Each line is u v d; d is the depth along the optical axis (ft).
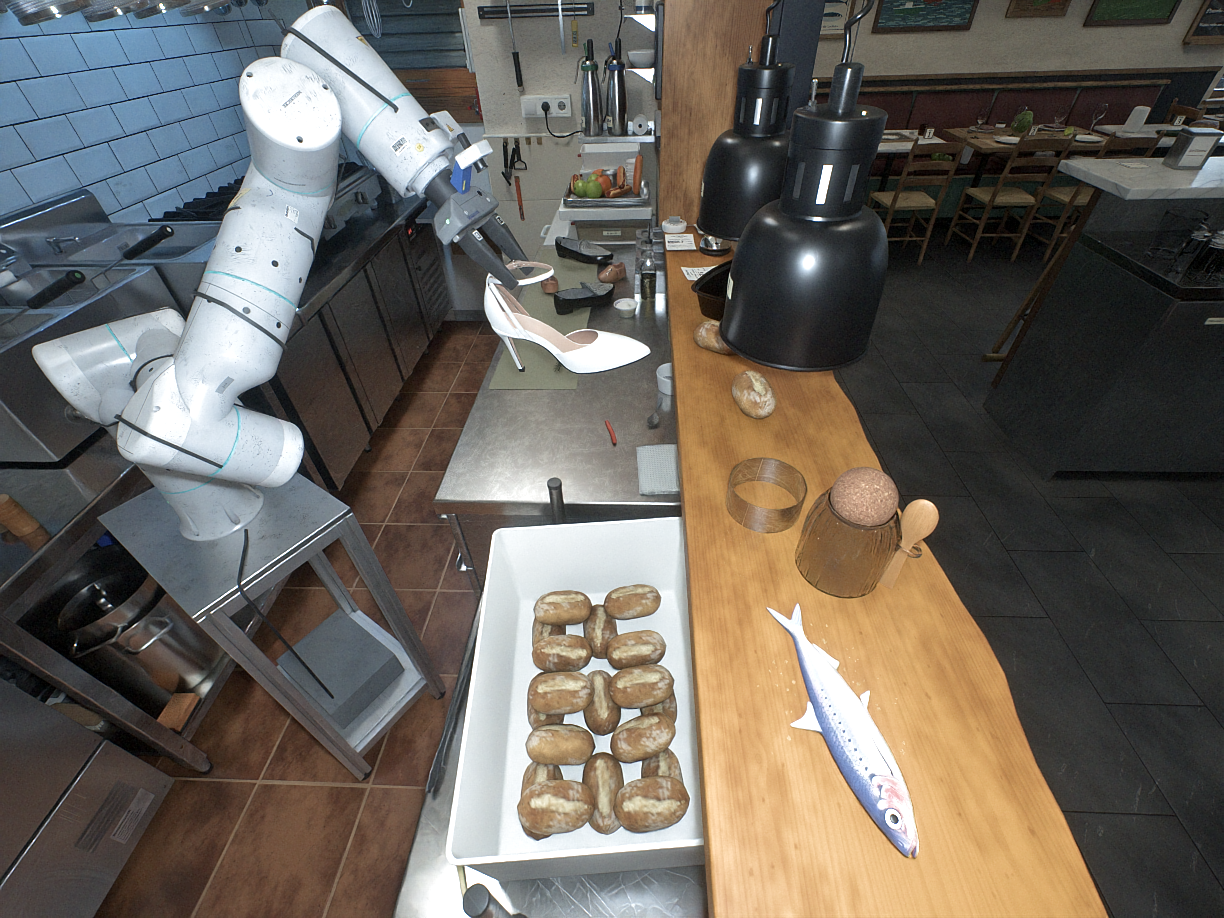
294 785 5.004
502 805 2.640
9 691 3.594
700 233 5.059
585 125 7.958
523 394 4.560
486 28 7.559
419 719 5.428
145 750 4.685
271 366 2.250
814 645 1.854
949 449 8.320
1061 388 7.398
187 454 2.085
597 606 3.316
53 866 3.872
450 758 2.823
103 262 5.105
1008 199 12.869
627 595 3.192
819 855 1.426
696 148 4.798
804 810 1.505
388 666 5.079
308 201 2.331
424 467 8.337
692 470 2.578
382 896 4.366
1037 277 12.967
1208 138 6.571
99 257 5.593
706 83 4.474
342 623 5.355
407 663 5.366
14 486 4.095
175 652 4.815
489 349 11.059
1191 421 6.900
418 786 4.969
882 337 10.988
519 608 3.484
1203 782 4.818
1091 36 14.088
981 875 1.385
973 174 14.914
